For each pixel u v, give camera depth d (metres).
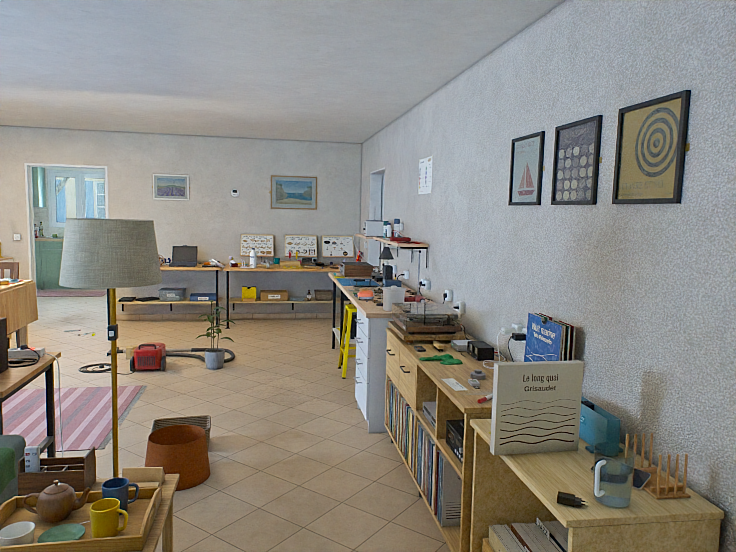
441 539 2.804
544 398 2.003
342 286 5.333
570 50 2.542
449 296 4.114
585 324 2.402
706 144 1.755
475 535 2.367
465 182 3.872
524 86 2.992
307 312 8.313
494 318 3.361
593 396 2.343
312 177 8.101
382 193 7.582
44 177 10.768
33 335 6.882
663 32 1.952
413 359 3.159
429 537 2.818
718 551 1.709
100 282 2.150
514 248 3.094
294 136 7.636
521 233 3.010
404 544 2.754
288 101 5.151
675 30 1.896
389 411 3.880
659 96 1.965
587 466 1.927
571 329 2.423
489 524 2.372
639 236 2.060
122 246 2.181
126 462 3.561
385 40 3.239
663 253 1.936
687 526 1.651
